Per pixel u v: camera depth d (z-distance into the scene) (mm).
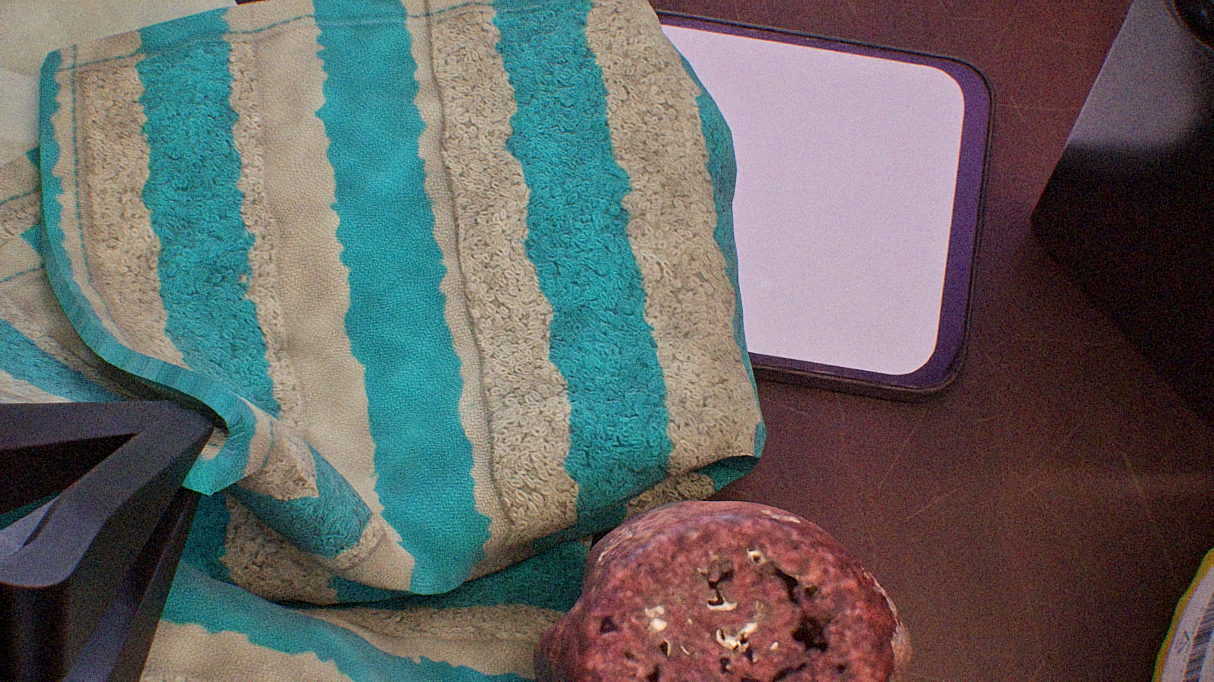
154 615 355
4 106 465
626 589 375
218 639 382
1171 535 458
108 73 464
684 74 458
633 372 425
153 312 432
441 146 449
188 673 378
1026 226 479
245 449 364
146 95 458
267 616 391
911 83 478
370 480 421
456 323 434
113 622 343
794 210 470
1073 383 468
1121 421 465
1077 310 473
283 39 463
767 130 475
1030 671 450
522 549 433
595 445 418
